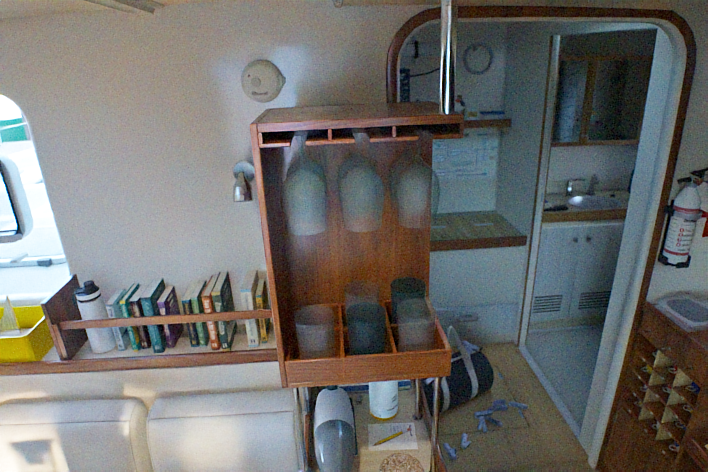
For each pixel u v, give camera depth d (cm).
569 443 216.0
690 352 142.5
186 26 122.8
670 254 152.6
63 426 129.2
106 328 143.2
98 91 127.4
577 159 305.9
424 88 282.6
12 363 134.9
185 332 154.8
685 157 147.0
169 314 144.2
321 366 83.5
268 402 135.3
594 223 276.9
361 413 116.8
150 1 110.4
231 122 133.4
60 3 104.9
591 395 204.4
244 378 141.5
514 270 276.3
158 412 132.6
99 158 134.5
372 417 115.4
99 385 139.1
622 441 178.6
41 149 132.2
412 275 100.6
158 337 141.9
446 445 216.5
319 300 101.4
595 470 200.5
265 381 142.4
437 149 297.1
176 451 130.5
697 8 122.6
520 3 121.8
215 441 130.9
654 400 167.3
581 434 214.4
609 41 277.9
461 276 275.3
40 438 128.3
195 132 133.8
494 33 272.8
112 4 99.3
